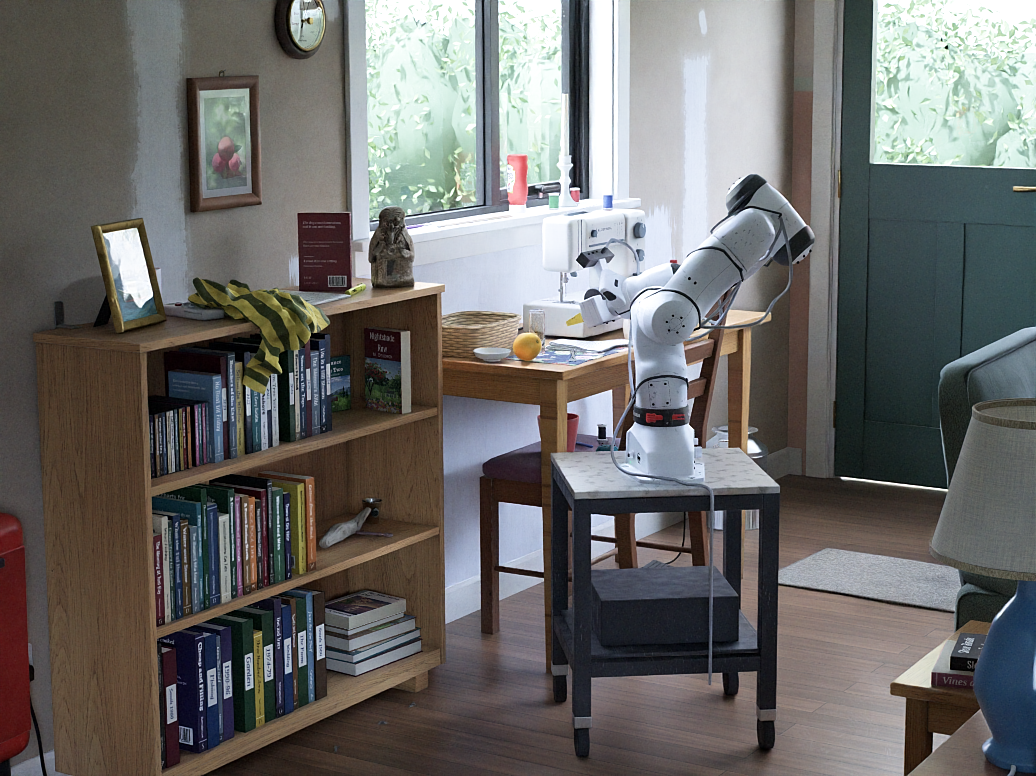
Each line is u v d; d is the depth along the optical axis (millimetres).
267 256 4624
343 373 4696
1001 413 2769
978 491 2642
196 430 4115
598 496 4280
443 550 4814
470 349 4921
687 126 6259
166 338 3934
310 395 4404
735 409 5659
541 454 4853
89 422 3978
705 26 6301
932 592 5593
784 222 4454
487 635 5248
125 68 4189
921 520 6416
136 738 4038
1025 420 2780
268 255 4627
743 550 5747
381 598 4805
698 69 6287
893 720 4598
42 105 4005
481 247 5334
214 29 4407
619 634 4411
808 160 6880
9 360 3990
